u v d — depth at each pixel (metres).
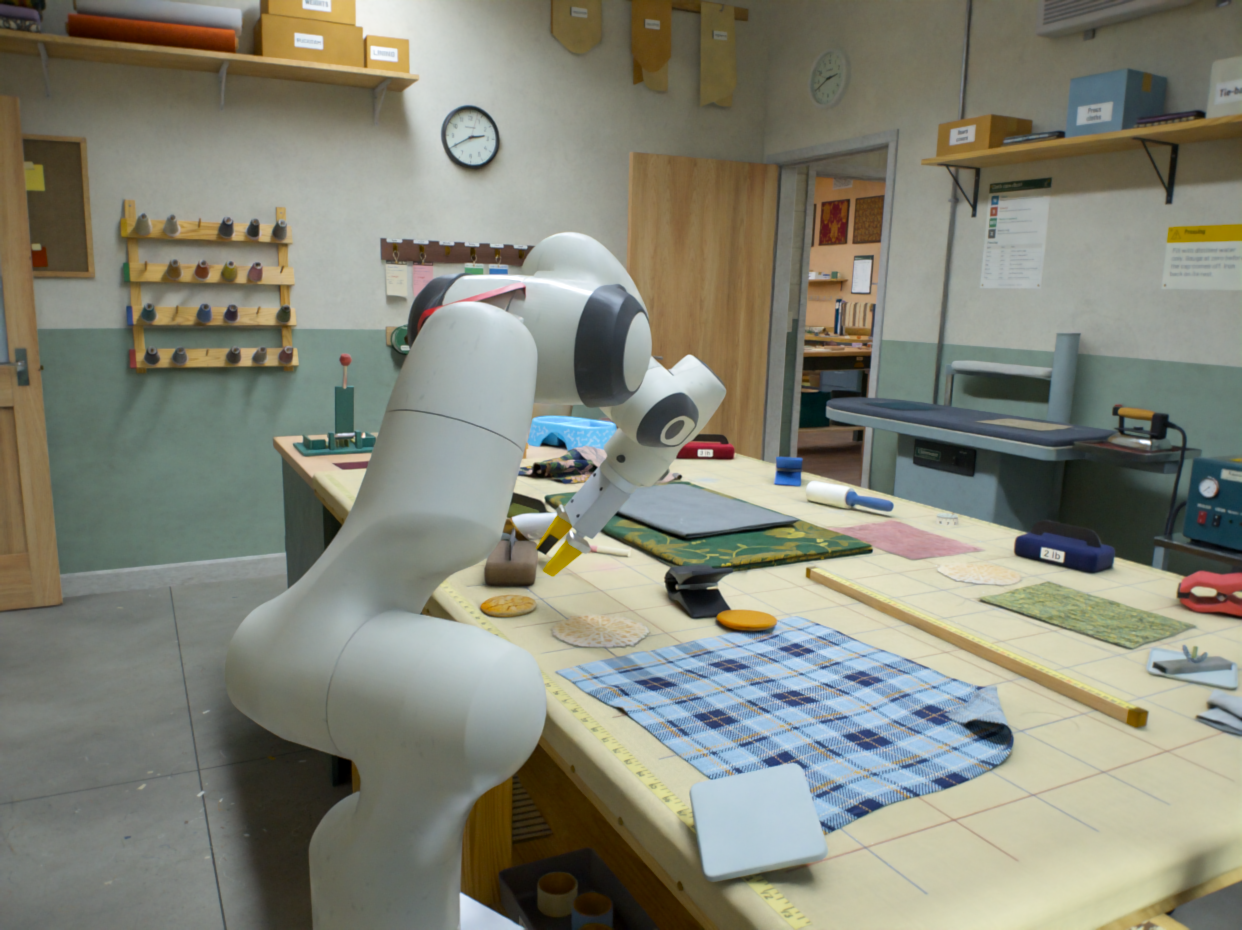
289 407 4.350
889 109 4.345
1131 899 0.773
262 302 4.216
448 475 0.670
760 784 0.813
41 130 3.724
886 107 4.361
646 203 4.803
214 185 4.044
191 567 4.279
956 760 0.951
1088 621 1.365
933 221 4.158
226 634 3.681
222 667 3.362
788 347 5.538
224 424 4.241
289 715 0.659
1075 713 1.068
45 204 3.772
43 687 3.153
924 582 1.552
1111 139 3.121
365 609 0.677
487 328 0.704
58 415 3.943
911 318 4.312
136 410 4.073
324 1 3.848
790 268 5.313
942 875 0.761
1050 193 3.621
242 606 4.005
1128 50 3.289
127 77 3.822
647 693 1.091
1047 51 3.581
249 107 4.046
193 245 4.051
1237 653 1.258
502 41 4.471
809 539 1.749
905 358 4.361
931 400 4.238
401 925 0.670
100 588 4.127
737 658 1.203
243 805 2.471
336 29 3.890
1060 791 0.895
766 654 1.219
